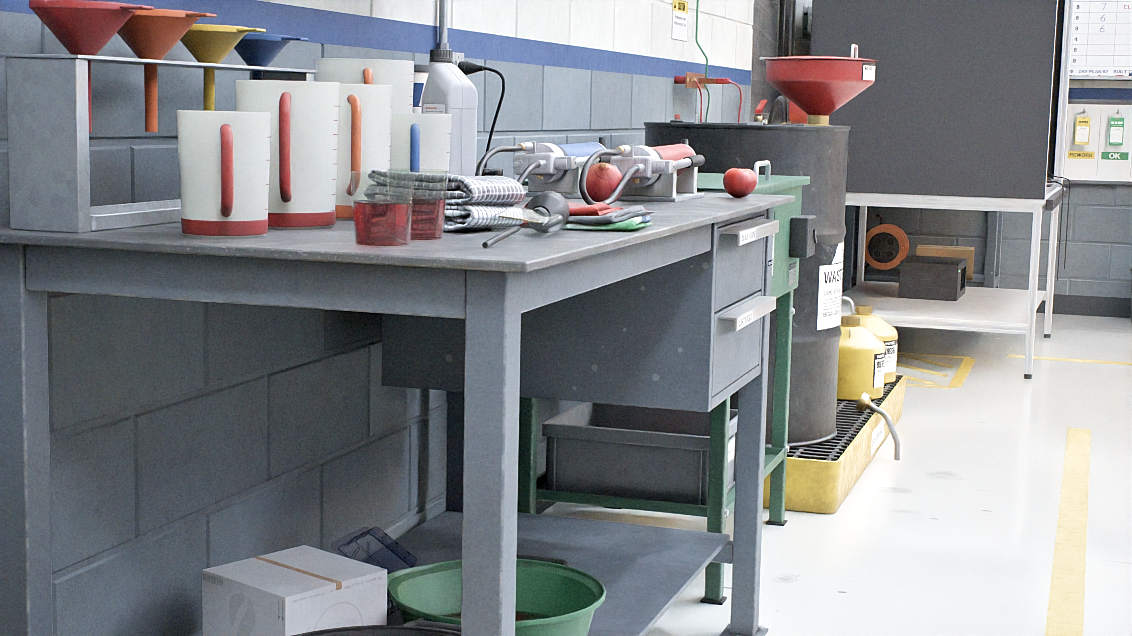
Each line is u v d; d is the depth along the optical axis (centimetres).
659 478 358.4
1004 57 649.4
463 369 291.5
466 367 179.4
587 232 214.8
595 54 445.9
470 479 180.8
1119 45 856.1
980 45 652.0
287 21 277.6
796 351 439.8
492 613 181.9
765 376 322.6
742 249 296.4
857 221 903.1
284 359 284.0
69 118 194.0
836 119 675.0
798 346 439.6
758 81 665.8
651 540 324.8
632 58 480.9
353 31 302.1
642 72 492.3
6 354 198.7
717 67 586.9
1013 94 649.8
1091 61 861.4
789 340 412.4
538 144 289.6
